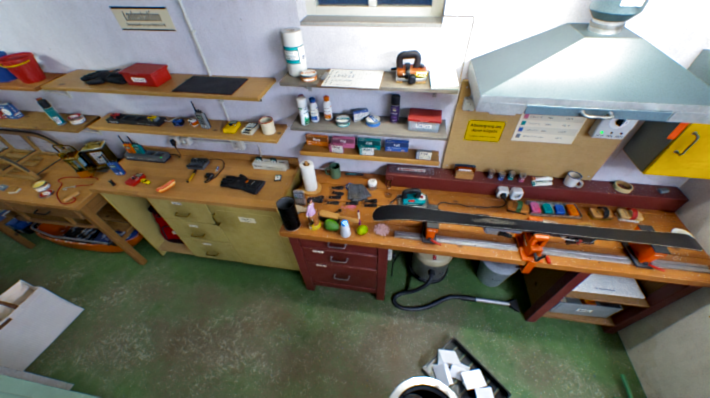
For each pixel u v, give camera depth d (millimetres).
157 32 1528
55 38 1651
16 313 1865
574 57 1053
